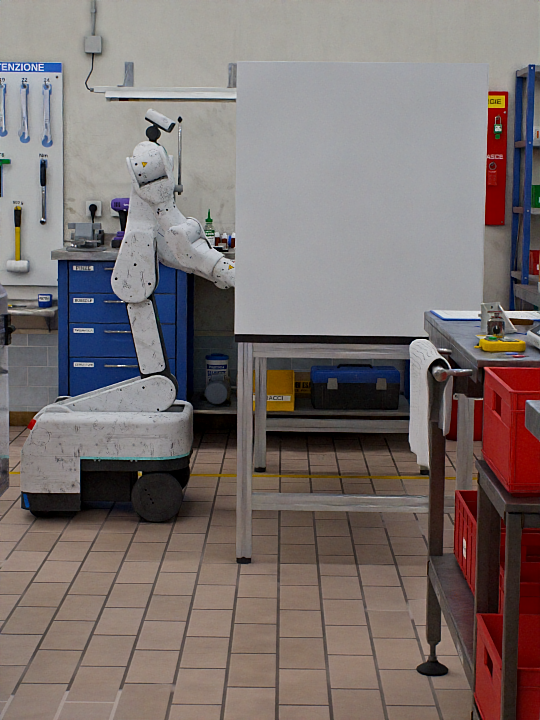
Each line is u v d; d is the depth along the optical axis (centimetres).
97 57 711.3
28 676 362.4
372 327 460.5
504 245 720.0
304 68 452.0
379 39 709.2
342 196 456.1
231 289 723.6
